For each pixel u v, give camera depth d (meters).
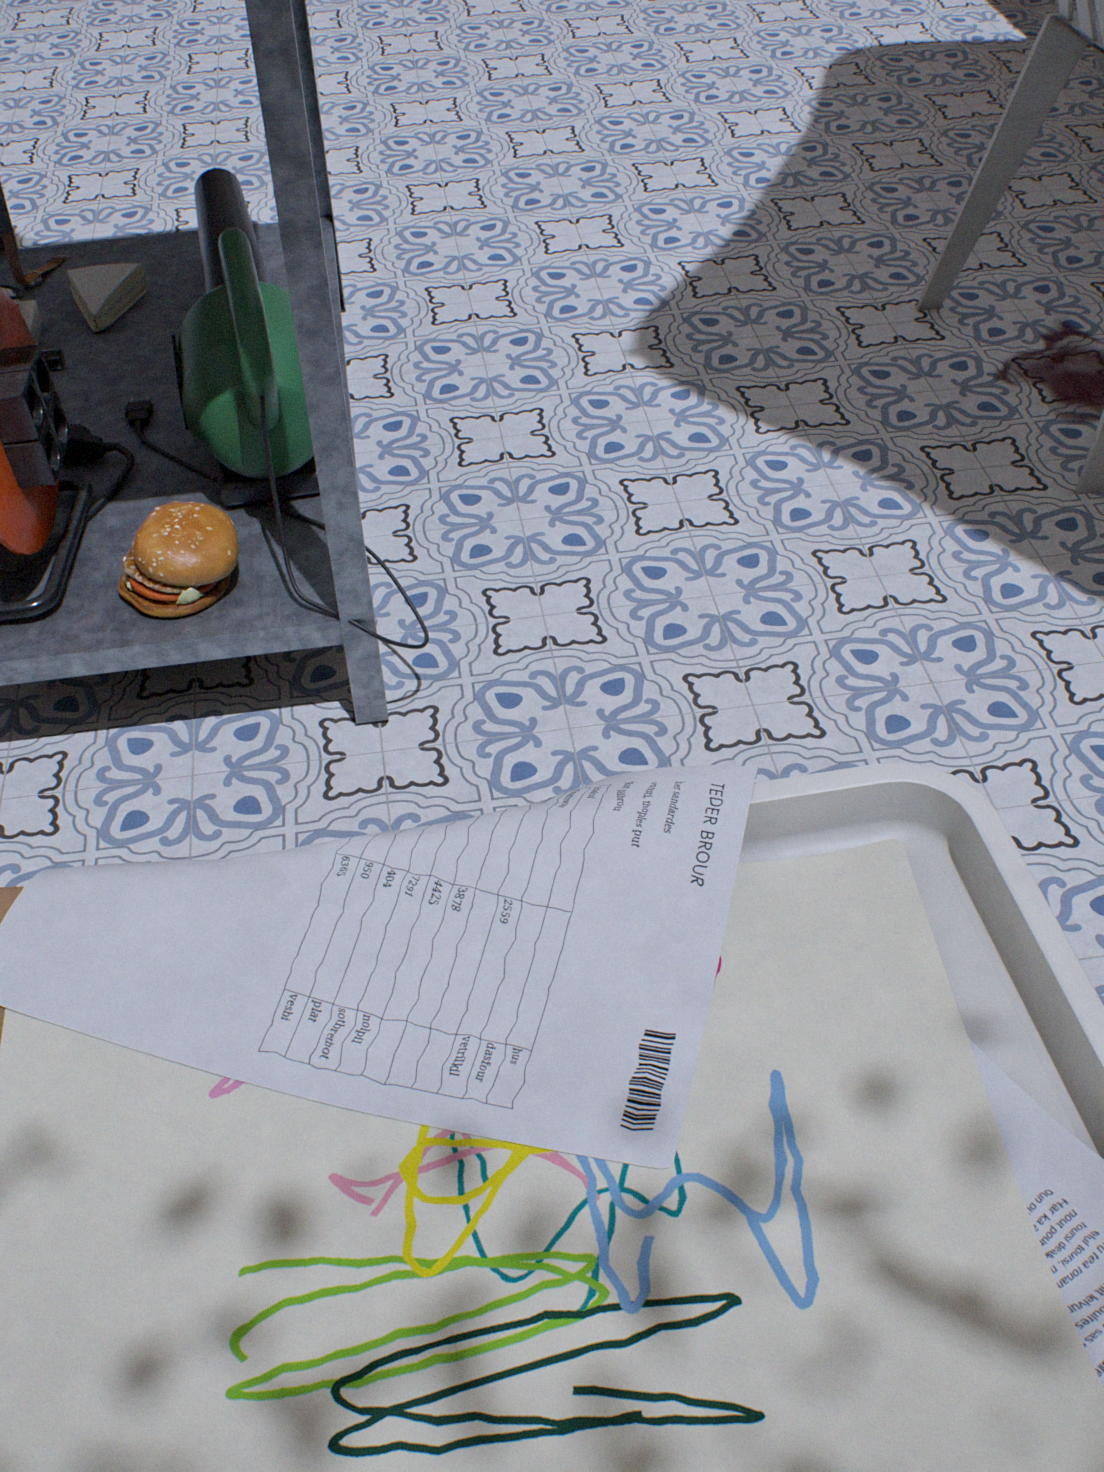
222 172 2.222
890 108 2.998
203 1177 0.439
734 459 2.113
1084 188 2.706
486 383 2.285
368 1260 0.418
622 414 2.207
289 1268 0.416
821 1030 0.475
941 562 1.928
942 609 1.859
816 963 0.495
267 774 1.694
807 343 2.337
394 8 3.539
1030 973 0.480
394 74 3.227
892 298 2.432
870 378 2.256
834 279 2.485
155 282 2.254
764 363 2.298
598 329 2.391
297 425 1.738
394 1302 0.407
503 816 0.518
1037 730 1.699
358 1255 0.419
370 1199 0.434
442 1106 0.456
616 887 0.502
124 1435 0.377
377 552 1.986
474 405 2.241
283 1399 0.384
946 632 1.828
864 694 1.753
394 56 3.307
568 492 2.069
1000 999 0.484
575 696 1.769
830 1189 0.433
